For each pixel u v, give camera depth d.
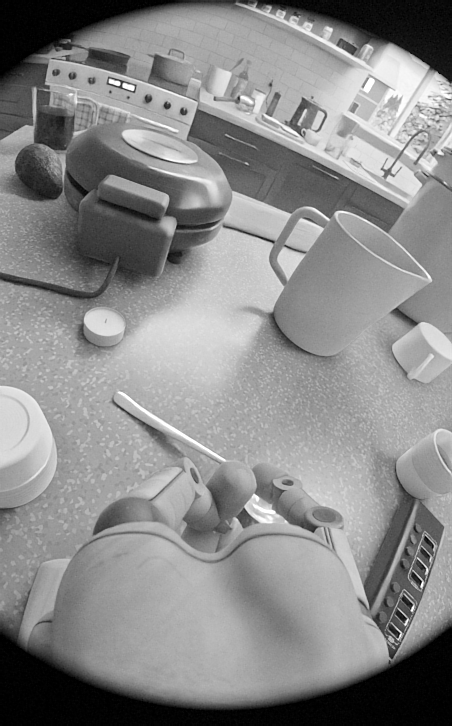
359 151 2.164
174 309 0.365
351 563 0.128
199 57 1.693
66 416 0.239
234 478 0.165
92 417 0.247
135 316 0.334
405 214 0.589
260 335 0.396
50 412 0.236
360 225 0.389
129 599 0.064
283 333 0.418
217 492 0.167
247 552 0.078
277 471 0.212
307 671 0.056
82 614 0.062
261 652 0.061
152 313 0.347
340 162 1.785
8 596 0.154
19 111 1.377
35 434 0.164
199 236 0.384
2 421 0.162
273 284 0.491
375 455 0.339
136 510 0.094
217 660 0.057
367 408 0.385
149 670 0.052
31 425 0.166
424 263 0.546
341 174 1.744
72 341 0.284
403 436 0.378
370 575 0.238
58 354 0.270
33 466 0.169
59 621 0.065
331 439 0.329
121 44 1.591
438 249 0.520
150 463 0.241
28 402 0.174
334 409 0.361
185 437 0.254
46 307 0.297
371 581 0.230
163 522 0.101
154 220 0.317
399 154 2.075
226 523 0.169
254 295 0.450
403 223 0.586
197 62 1.715
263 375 0.352
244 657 0.059
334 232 0.330
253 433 0.296
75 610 0.064
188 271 0.425
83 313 0.310
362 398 0.394
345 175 1.728
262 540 0.080
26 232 0.353
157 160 0.337
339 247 0.324
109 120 1.384
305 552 0.077
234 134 1.568
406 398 0.434
